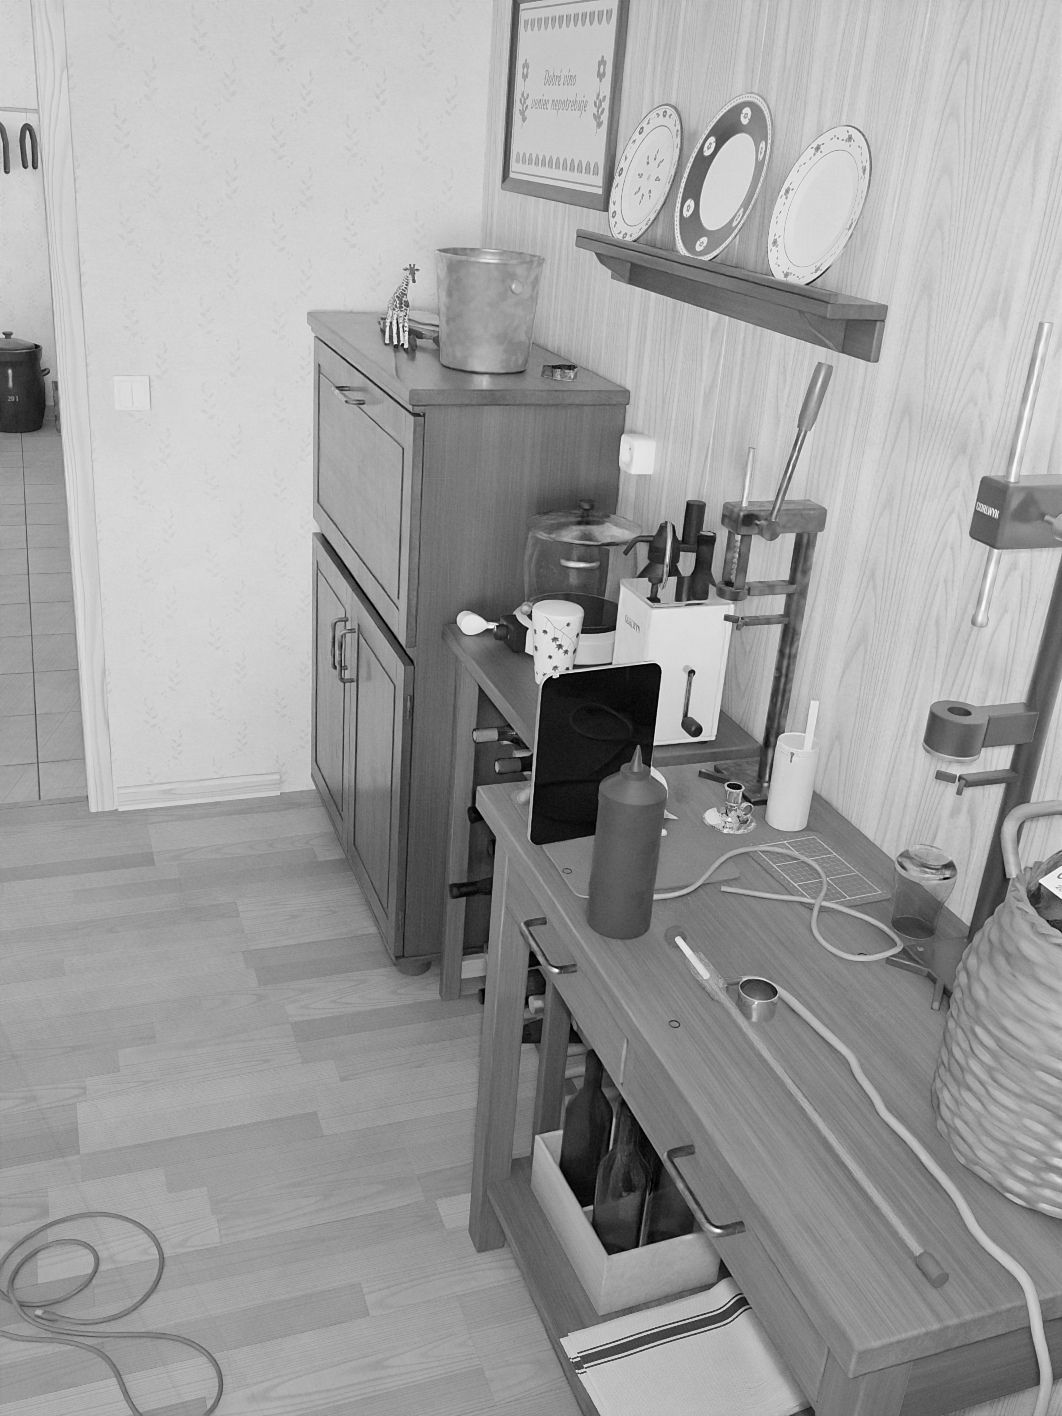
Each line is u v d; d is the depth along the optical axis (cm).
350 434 284.2
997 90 150.2
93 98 281.5
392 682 266.2
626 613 204.3
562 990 173.5
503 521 250.0
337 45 293.5
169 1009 274.3
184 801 353.9
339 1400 194.1
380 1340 204.1
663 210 229.7
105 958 288.9
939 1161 126.3
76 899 309.1
